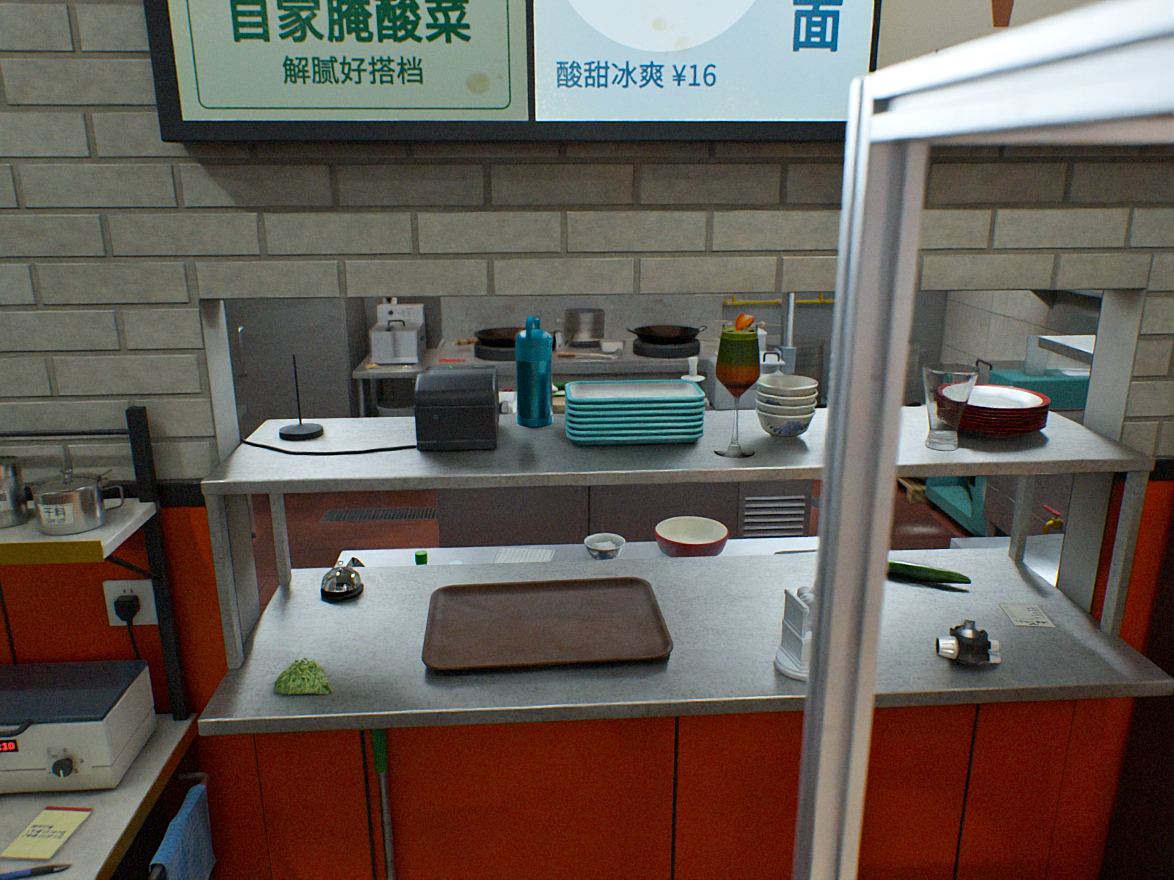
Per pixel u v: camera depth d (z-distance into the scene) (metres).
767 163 1.439
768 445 1.600
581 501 3.461
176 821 1.441
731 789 1.775
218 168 1.384
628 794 1.763
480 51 1.297
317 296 1.450
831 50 1.329
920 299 5.922
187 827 1.446
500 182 1.418
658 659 1.555
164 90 1.284
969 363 4.663
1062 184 1.479
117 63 1.333
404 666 1.536
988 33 1.337
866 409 0.612
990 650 1.512
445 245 1.441
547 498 3.508
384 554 2.434
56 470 1.502
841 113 1.355
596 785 1.752
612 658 1.521
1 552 1.294
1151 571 1.699
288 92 1.295
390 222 1.425
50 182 1.374
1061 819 1.852
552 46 1.302
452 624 1.671
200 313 1.445
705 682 1.484
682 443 1.607
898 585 1.833
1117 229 1.507
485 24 1.287
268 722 1.394
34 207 1.383
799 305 5.879
